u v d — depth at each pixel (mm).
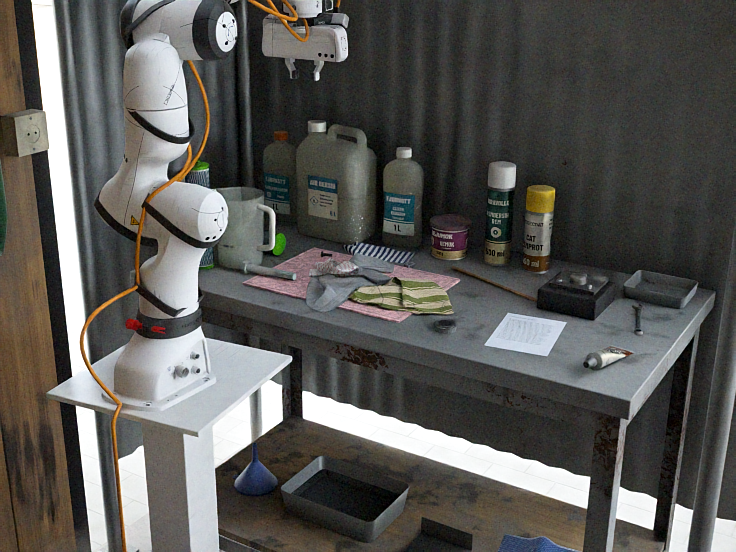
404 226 2485
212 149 2770
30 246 2221
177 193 1757
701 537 1742
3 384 2231
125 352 1846
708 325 2323
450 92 2498
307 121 2754
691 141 2221
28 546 2393
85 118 2348
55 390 1869
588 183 2380
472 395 1954
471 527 2495
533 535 2466
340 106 2674
